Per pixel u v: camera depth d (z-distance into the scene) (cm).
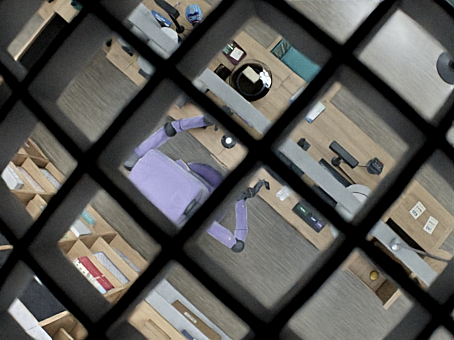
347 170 289.6
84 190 32.5
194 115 303.9
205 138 301.7
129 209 31.8
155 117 34.1
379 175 286.9
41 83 32.9
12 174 307.7
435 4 29.0
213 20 32.2
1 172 36.3
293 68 328.2
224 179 30.3
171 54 30.8
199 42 30.6
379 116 32.8
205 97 34.5
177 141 398.4
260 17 34.4
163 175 265.7
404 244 98.7
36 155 386.0
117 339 30.1
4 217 31.6
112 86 410.0
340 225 33.2
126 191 30.9
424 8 30.7
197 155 395.3
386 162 287.1
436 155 29.4
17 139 35.2
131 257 382.3
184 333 327.2
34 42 332.9
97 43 35.6
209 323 370.0
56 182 388.4
